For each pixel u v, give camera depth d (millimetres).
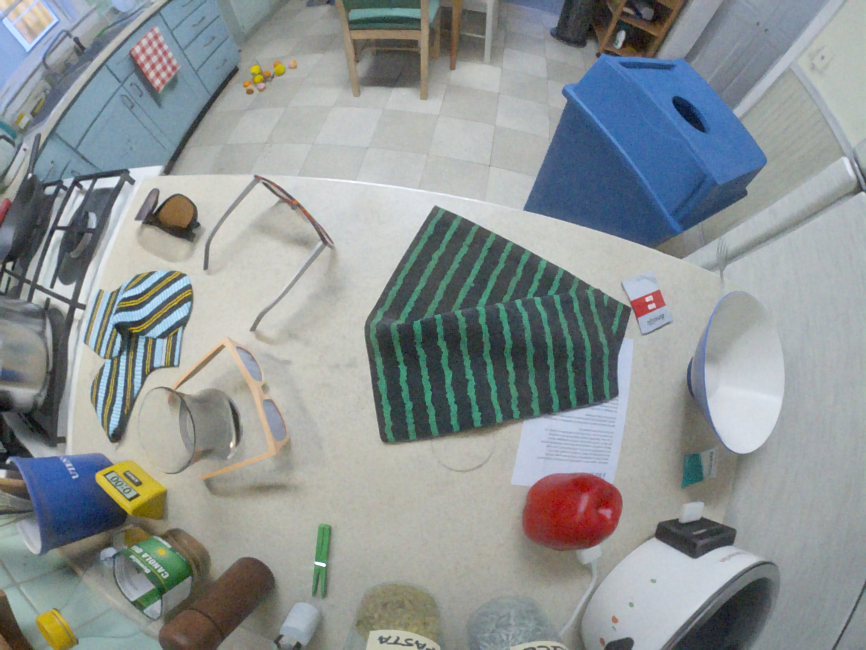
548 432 310
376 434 310
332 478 299
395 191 368
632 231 769
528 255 347
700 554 185
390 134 1468
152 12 689
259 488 293
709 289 349
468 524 290
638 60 568
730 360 304
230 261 348
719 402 298
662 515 285
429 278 339
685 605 143
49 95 564
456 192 1392
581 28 1573
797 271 249
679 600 153
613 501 214
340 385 320
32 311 276
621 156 650
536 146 1467
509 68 1621
